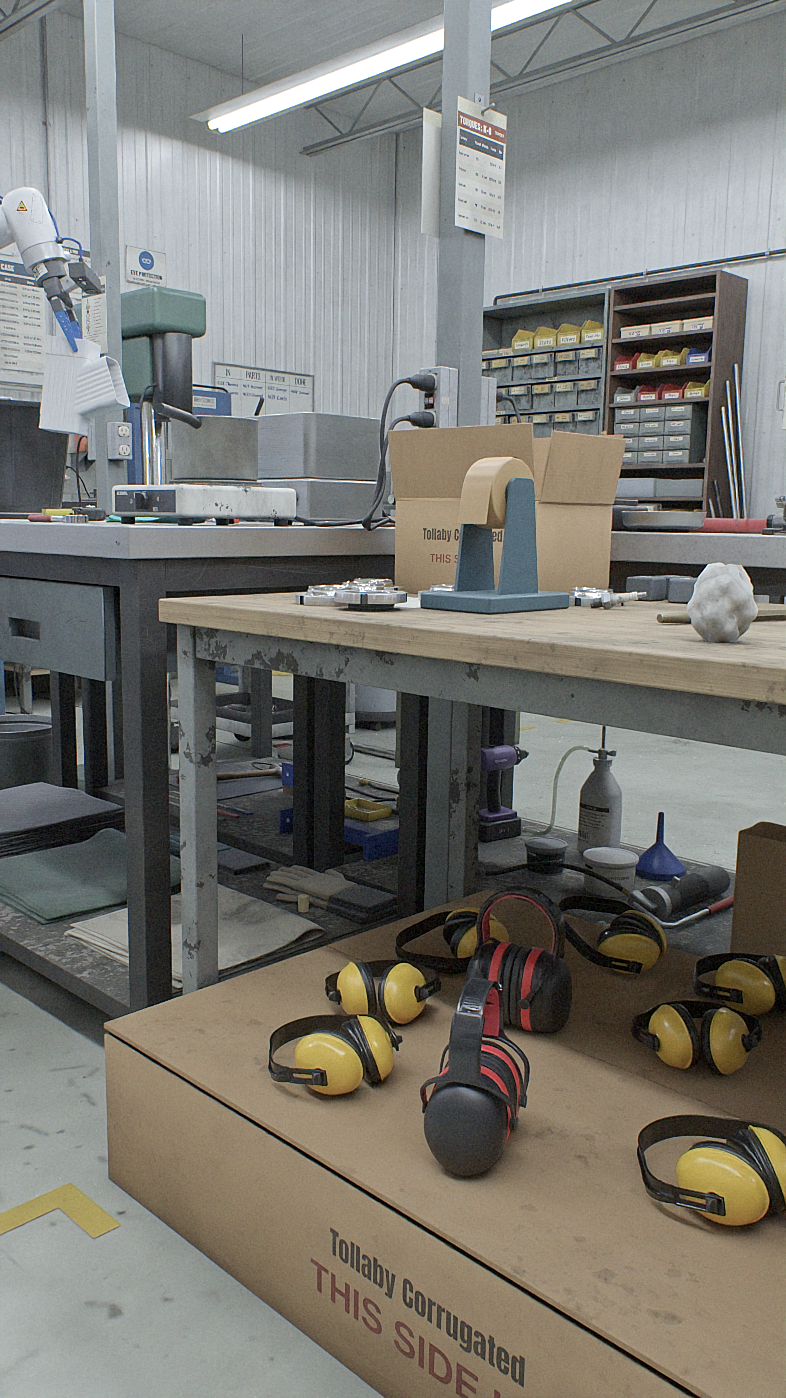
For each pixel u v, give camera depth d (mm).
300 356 6642
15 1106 1733
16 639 1916
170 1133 1418
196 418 1727
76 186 5505
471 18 1852
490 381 2006
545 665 1091
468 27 1853
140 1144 1474
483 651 1145
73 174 5486
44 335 5474
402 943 1762
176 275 5968
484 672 1191
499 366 6186
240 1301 1311
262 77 6101
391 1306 1146
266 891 2325
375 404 7123
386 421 7214
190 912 1632
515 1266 1030
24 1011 2063
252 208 6256
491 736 2901
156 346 3310
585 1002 1598
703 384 5543
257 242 6318
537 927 1890
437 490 1681
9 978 2208
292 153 6413
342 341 6853
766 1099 1337
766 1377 901
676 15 5276
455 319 1937
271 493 1786
